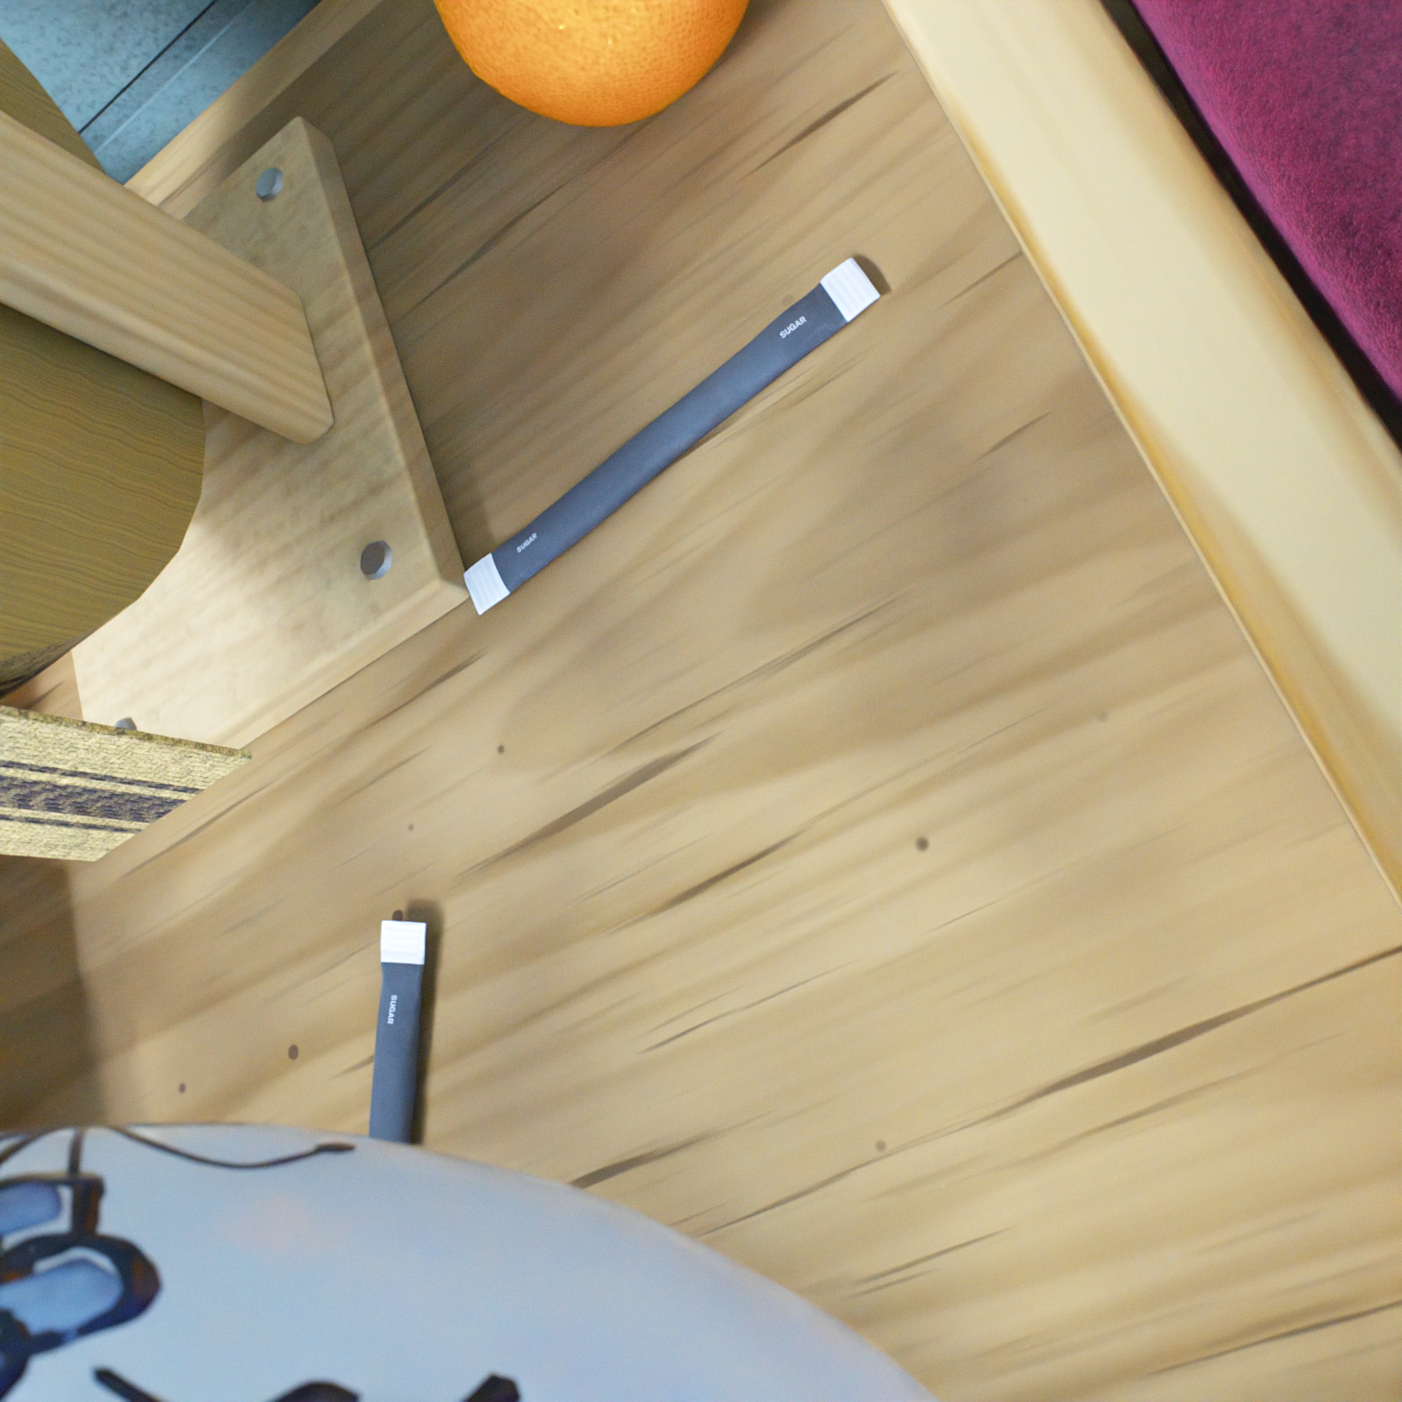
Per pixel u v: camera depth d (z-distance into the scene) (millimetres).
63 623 230
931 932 228
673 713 263
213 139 376
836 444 256
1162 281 179
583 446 287
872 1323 220
